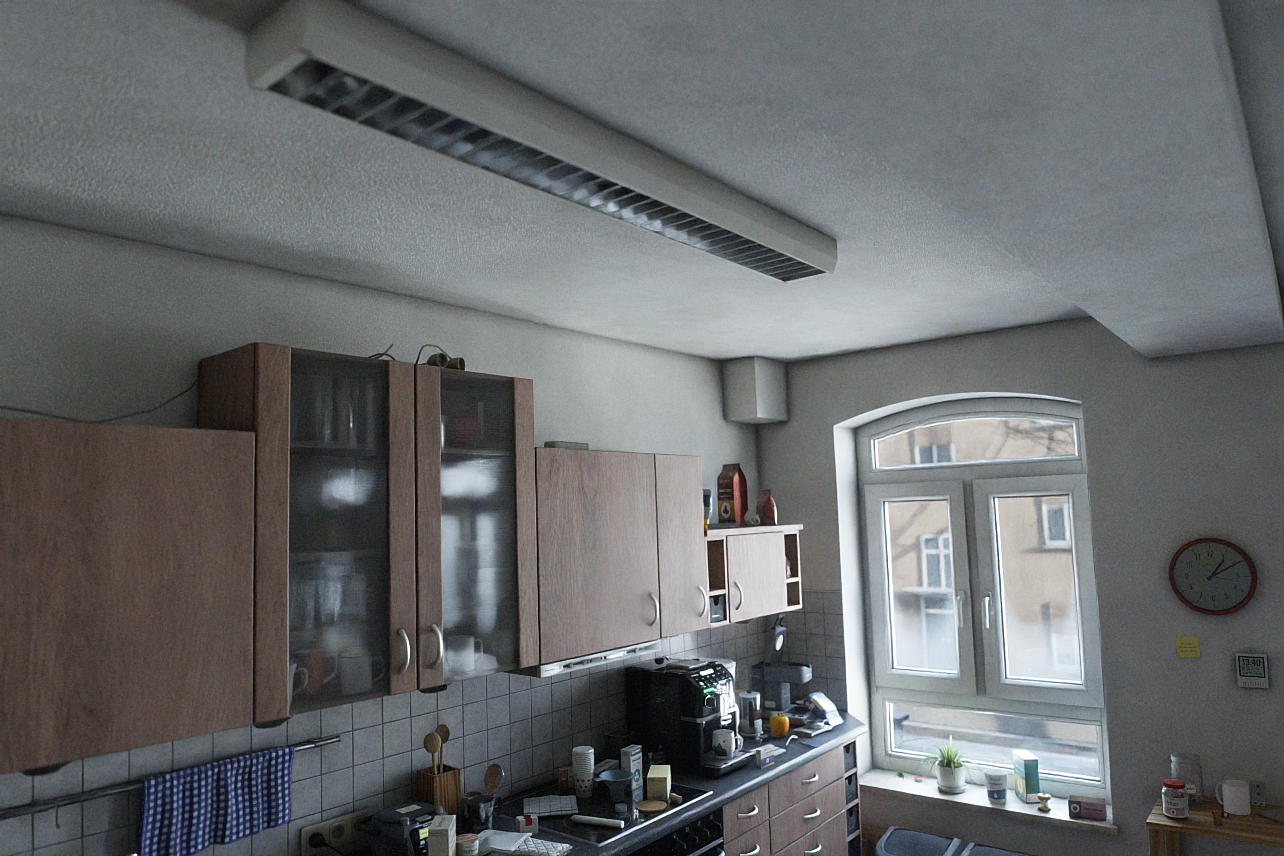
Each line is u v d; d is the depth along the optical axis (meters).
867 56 0.982
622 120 1.560
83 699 1.635
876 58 0.987
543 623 2.610
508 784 2.865
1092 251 1.787
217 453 1.889
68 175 1.693
